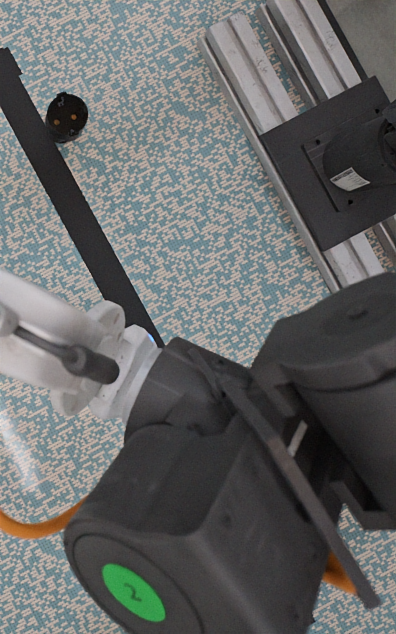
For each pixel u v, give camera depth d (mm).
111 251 586
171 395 220
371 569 574
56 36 595
